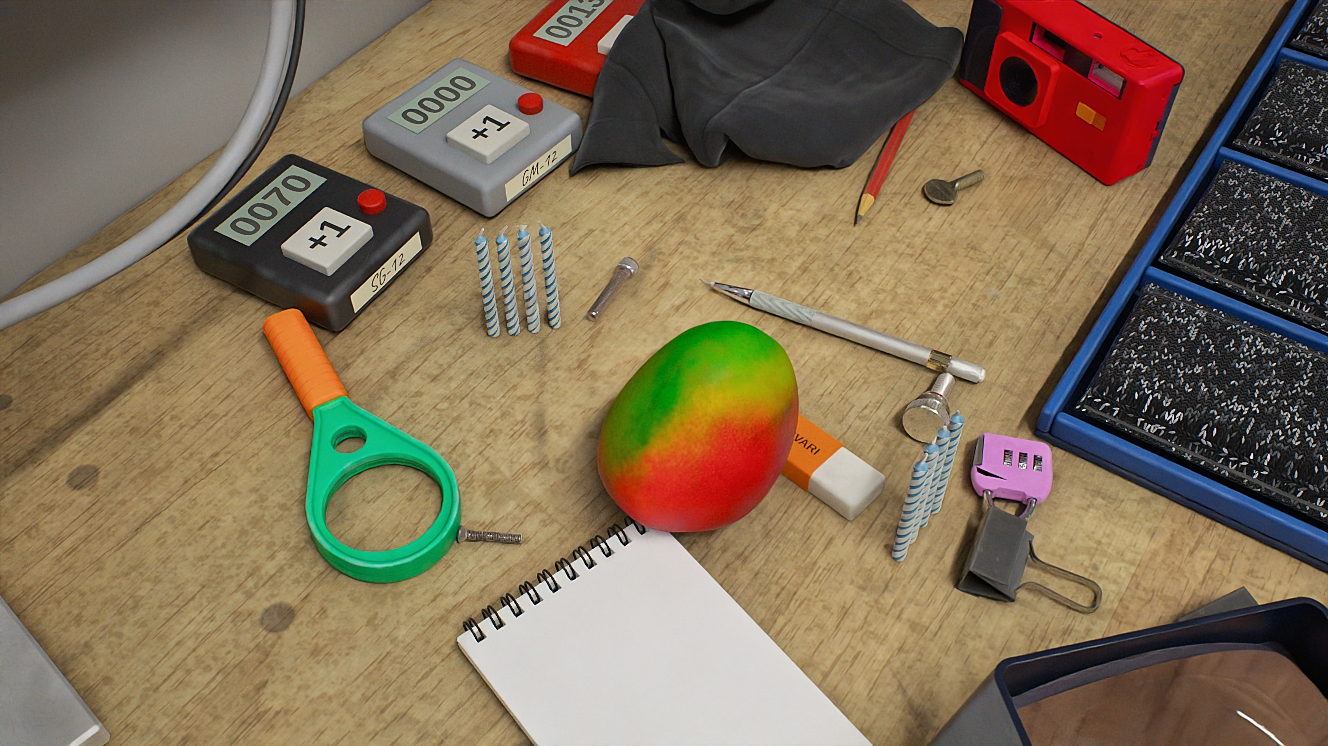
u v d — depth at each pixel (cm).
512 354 56.5
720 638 46.0
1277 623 38.7
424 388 55.2
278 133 67.3
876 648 46.6
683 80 64.3
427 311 58.4
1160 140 66.5
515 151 62.0
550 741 43.4
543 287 59.4
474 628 46.3
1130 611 47.6
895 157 65.7
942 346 56.8
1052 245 61.2
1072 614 47.6
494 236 61.8
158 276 60.0
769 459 46.5
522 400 54.7
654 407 45.2
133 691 45.6
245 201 59.6
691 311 58.3
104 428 53.8
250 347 56.9
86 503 51.2
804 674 45.0
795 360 56.2
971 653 46.5
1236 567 48.9
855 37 68.7
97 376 55.8
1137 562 49.1
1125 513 50.6
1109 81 61.5
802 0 70.1
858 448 52.9
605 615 46.7
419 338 57.2
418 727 44.6
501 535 49.5
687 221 62.4
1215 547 49.5
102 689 45.7
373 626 47.4
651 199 63.6
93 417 54.2
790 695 44.5
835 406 54.4
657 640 46.0
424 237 59.8
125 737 44.4
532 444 53.1
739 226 62.2
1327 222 58.4
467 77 66.1
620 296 59.0
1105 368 52.7
